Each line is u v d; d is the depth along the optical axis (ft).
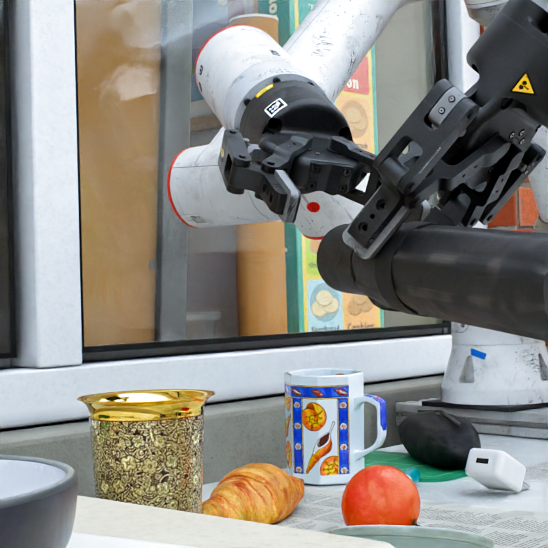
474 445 3.435
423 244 1.888
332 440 3.296
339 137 2.550
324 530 2.659
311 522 2.760
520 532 2.570
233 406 4.246
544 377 4.486
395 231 1.990
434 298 1.833
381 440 3.291
